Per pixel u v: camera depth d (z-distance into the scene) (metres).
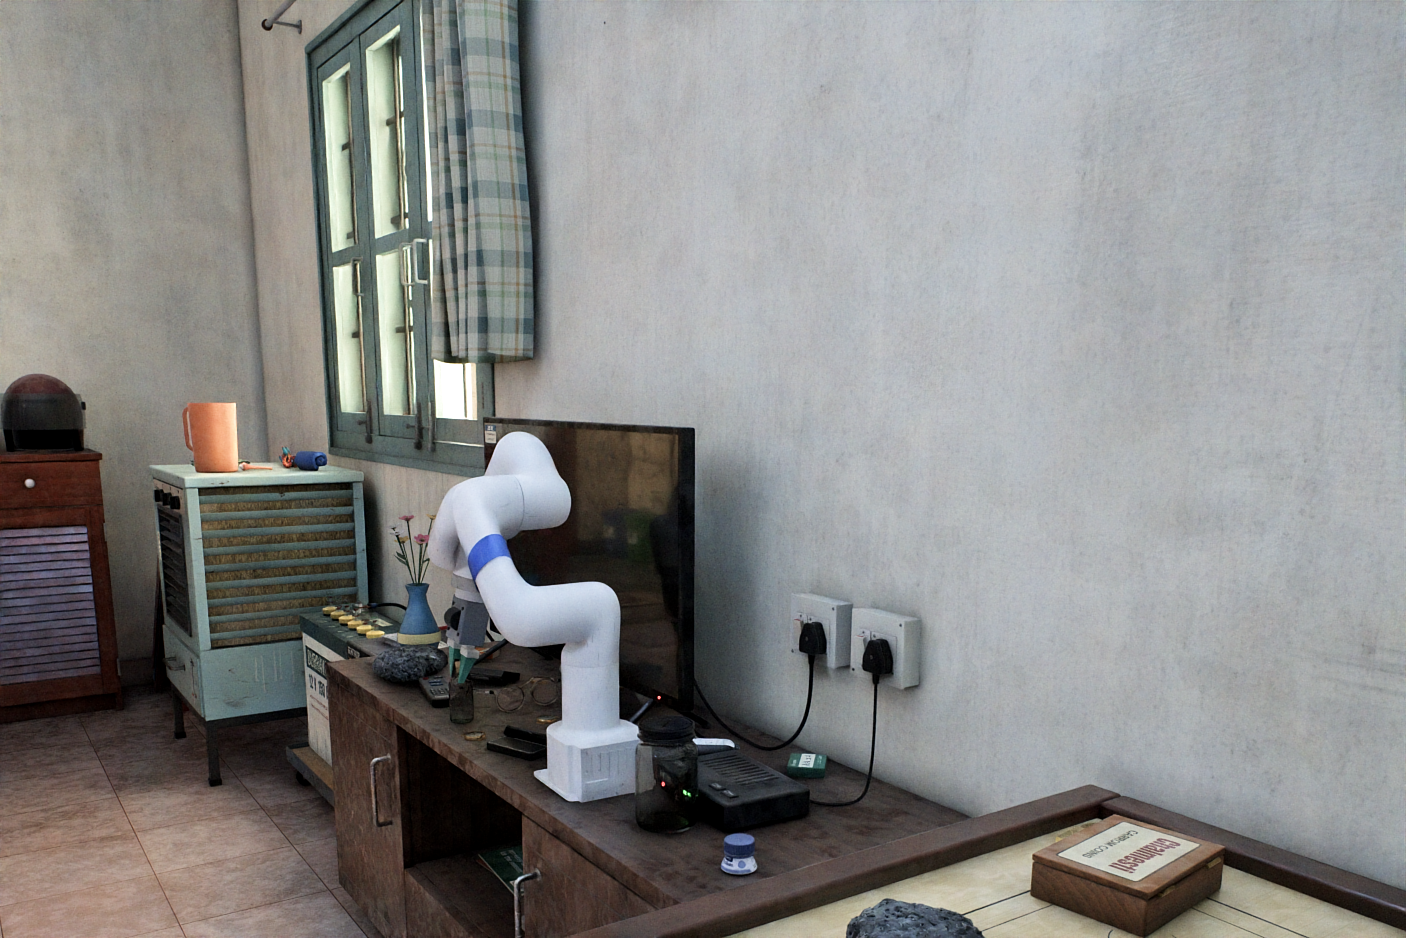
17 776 3.242
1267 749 1.150
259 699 3.209
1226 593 1.168
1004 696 1.431
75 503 3.713
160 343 4.114
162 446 4.173
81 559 3.760
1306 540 1.094
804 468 1.710
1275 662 1.133
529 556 2.132
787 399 1.726
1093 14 1.225
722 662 1.948
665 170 1.932
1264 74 1.080
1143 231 1.203
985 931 0.971
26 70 3.755
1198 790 1.219
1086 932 0.971
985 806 1.478
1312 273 1.063
